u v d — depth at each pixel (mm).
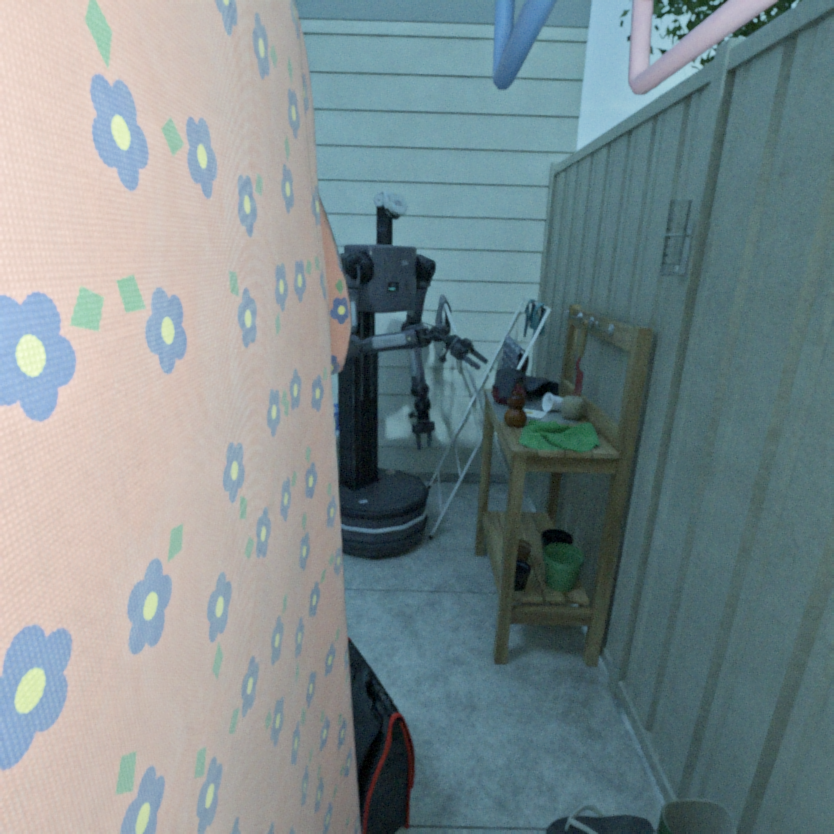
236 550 155
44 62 72
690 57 179
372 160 2681
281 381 200
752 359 1037
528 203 2739
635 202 1632
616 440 1574
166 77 106
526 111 2605
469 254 2821
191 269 120
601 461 1564
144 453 101
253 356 166
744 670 1031
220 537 142
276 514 199
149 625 104
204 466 130
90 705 85
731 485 1095
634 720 1505
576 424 1791
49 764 75
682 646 1283
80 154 80
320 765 295
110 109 87
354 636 1899
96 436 86
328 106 2602
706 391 1201
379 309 2099
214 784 142
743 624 1040
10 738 68
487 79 2571
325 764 304
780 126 969
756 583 1007
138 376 98
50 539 75
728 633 1116
